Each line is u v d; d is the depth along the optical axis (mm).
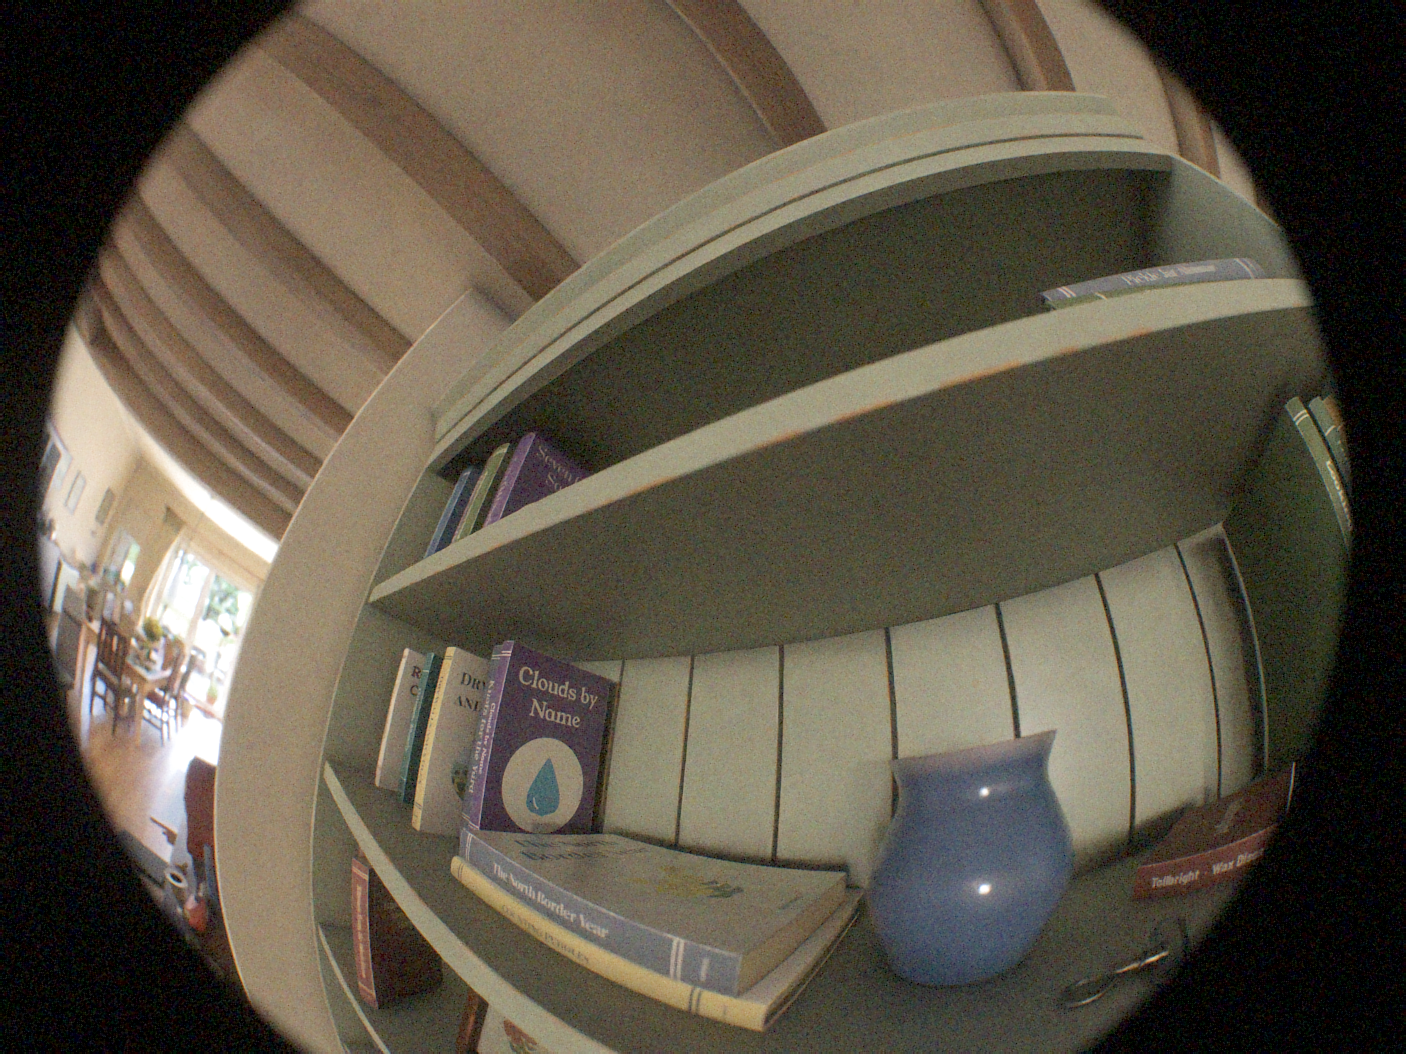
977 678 238
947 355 119
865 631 311
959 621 268
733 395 486
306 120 233
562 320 421
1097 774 141
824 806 250
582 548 227
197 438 1098
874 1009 62
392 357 782
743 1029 62
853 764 258
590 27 276
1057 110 120
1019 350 101
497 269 692
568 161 507
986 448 134
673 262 347
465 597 328
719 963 86
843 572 226
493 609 344
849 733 273
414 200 519
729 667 365
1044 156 138
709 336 418
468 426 478
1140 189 118
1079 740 164
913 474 152
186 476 2178
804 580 238
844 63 314
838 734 278
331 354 831
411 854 170
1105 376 90
